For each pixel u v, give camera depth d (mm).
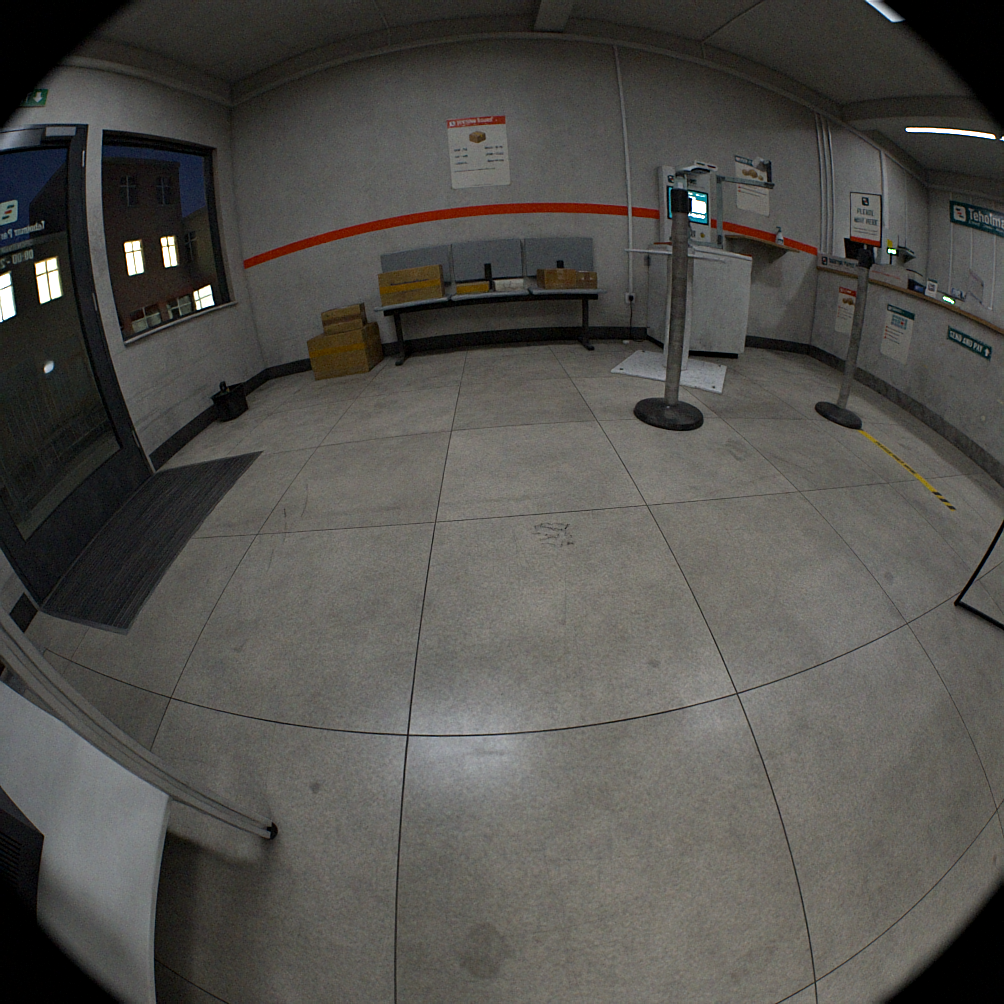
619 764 512
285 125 1644
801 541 873
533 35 1335
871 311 1883
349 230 2276
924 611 576
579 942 279
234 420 2092
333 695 641
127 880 133
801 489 1070
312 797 469
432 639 751
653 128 1828
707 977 180
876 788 323
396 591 865
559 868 382
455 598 840
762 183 1230
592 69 1541
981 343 888
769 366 2348
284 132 1682
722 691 586
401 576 904
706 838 378
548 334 2852
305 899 315
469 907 336
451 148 1968
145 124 736
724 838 369
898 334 1664
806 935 172
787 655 613
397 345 2846
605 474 1213
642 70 1499
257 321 2590
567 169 2089
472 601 830
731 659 637
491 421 1609
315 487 1280
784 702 534
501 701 631
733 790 431
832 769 395
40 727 239
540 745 557
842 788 358
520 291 2292
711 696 583
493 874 381
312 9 736
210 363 2084
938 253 1699
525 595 834
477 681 668
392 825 444
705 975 184
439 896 350
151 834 204
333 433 1668
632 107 1731
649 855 378
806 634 641
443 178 2110
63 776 198
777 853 316
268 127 1617
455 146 1961
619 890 340
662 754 513
